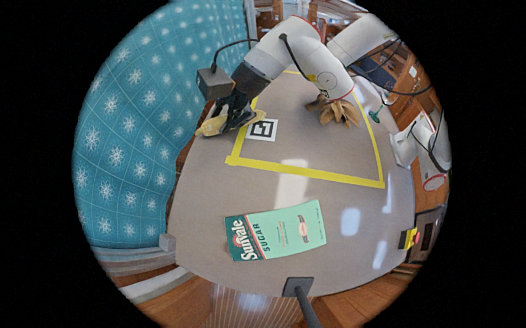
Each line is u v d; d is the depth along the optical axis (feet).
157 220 0.678
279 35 0.352
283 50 0.422
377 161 0.849
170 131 0.805
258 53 0.455
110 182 0.277
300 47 0.390
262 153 0.950
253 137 1.011
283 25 0.303
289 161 0.911
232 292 2.157
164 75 0.514
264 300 2.004
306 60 0.451
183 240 0.714
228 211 0.801
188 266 0.622
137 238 0.414
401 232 0.497
